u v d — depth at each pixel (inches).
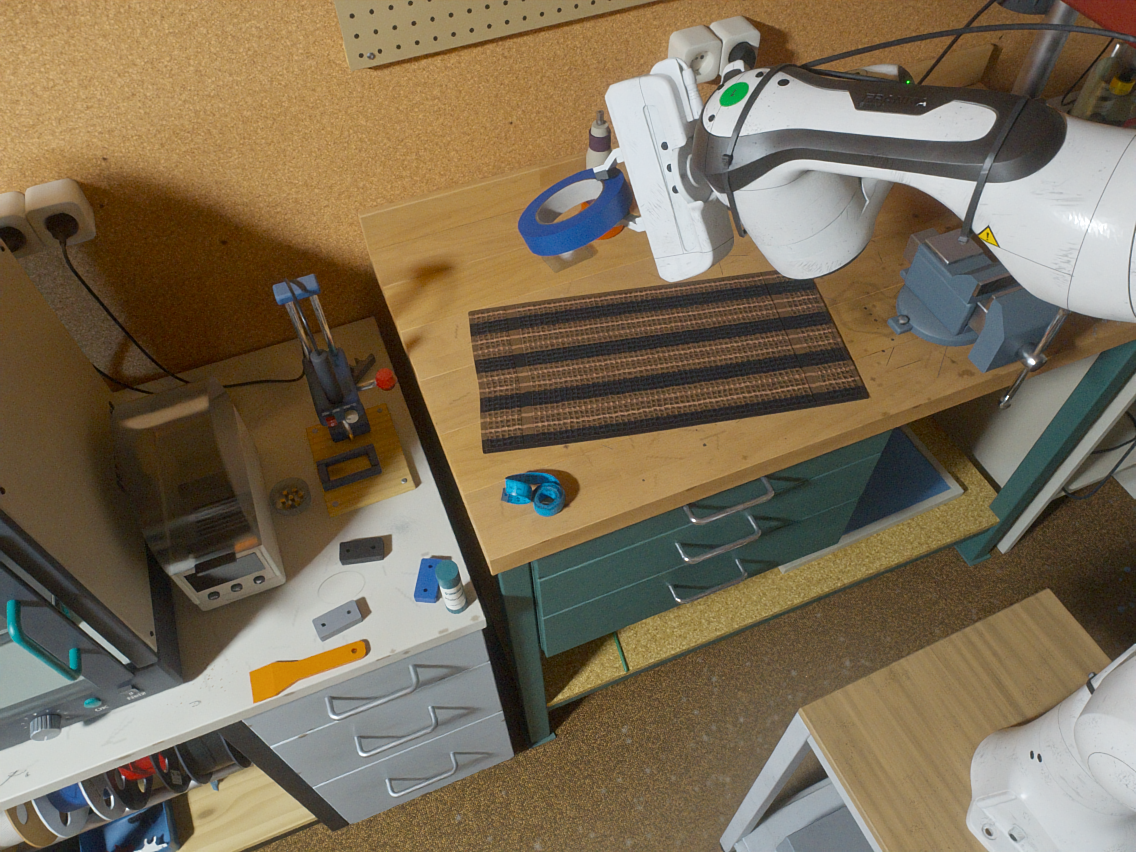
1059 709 32.20
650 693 71.77
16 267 38.51
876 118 21.44
